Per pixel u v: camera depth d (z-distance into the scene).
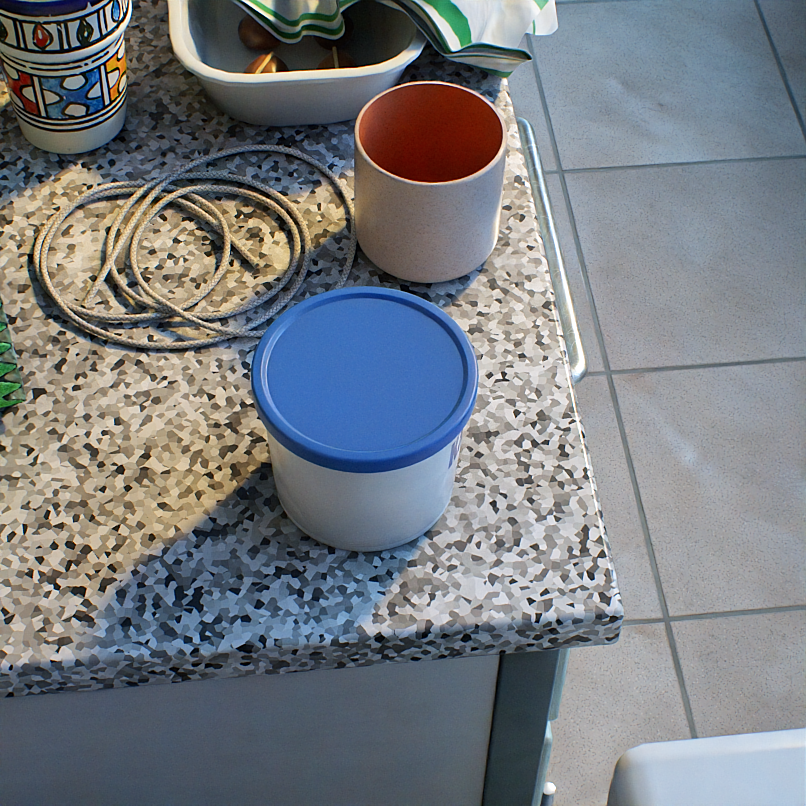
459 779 0.959
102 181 0.985
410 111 0.937
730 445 1.958
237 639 0.801
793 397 2.003
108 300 0.929
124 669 0.802
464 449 0.872
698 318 2.075
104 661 0.795
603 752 1.717
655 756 0.781
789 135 2.277
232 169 0.993
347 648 0.810
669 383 2.012
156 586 0.818
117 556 0.828
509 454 0.871
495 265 0.951
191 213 0.970
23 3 0.900
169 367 0.901
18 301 0.927
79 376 0.896
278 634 0.804
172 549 0.831
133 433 0.874
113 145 1.003
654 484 1.922
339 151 1.004
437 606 0.815
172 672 0.809
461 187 0.879
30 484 0.853
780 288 2.108
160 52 1.054
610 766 1.708
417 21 0.986
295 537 0.837
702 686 1.766
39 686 0.805
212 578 0.822
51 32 0.916
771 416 1.985
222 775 0.923
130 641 0.800
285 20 1.028
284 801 0.956
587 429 1.967
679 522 1.891
